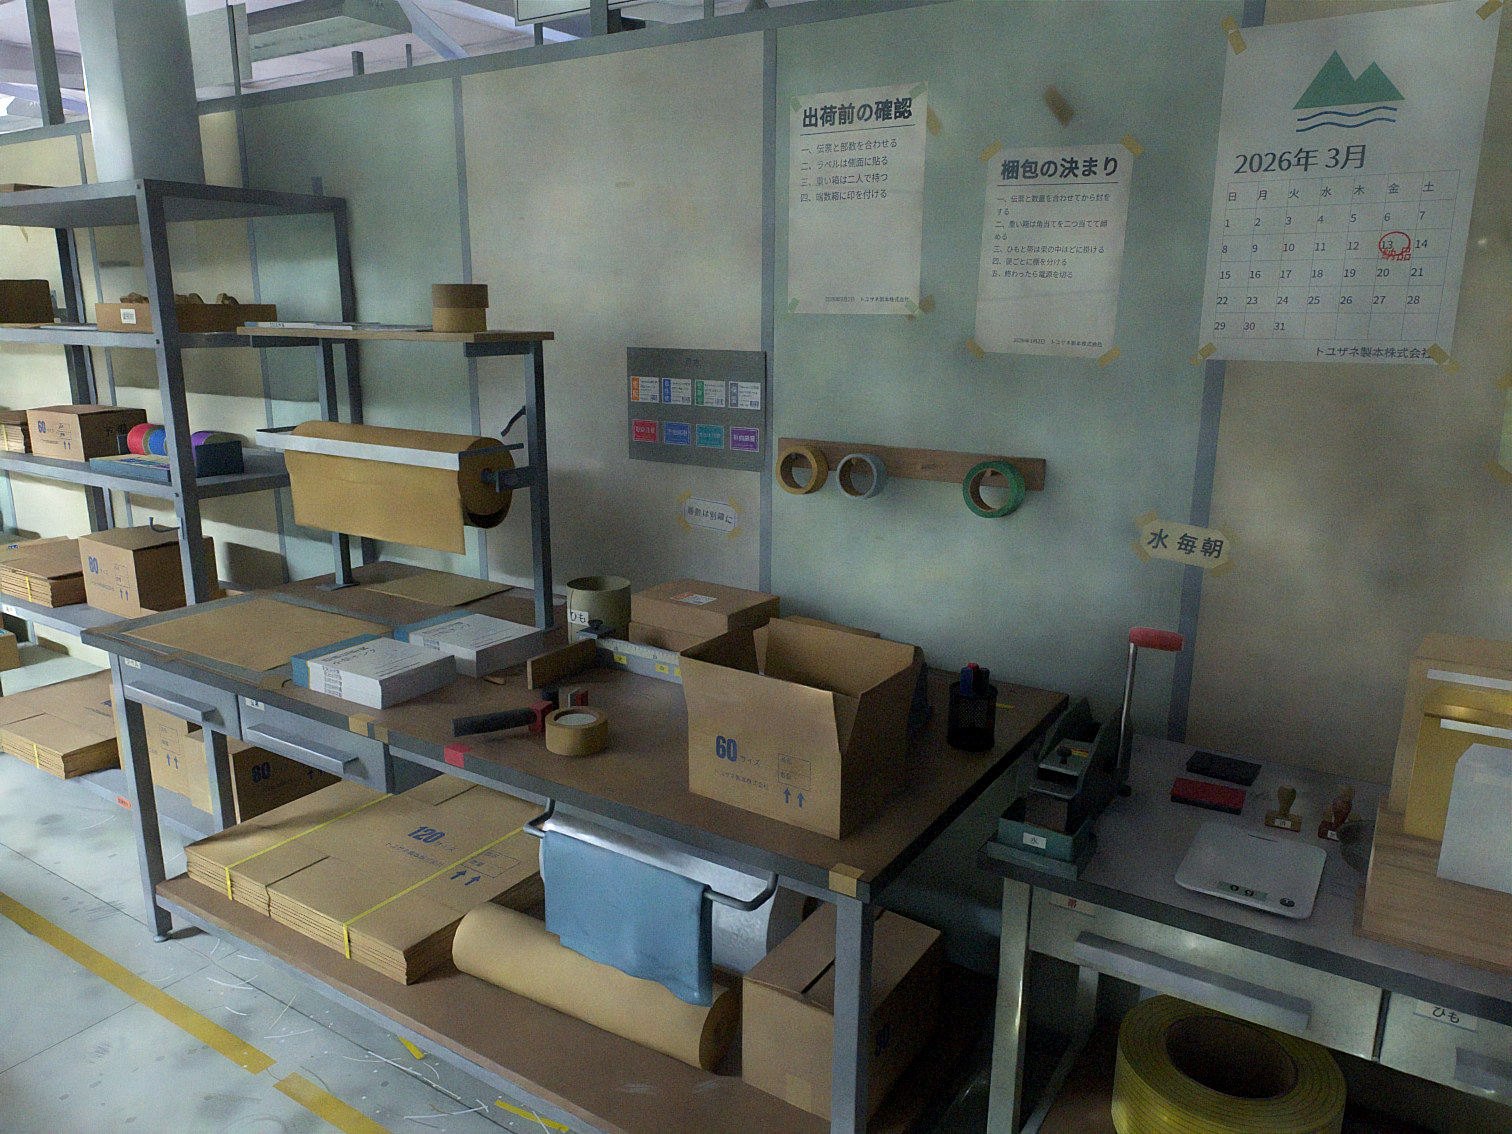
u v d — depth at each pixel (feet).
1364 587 5.845
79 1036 7.588
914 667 5.192
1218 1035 6.278
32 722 11.417
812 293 7.288
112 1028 7.673
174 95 9.278
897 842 4.952
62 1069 7.261
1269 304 5.813
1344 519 5.832
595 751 5.896
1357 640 5.915
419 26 16.928
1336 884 4.932
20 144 12.434
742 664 5.734
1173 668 6.487
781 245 7.354
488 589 9.202
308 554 10.989
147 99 9.138
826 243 7.159
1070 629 6.786
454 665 6.978
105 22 8.932
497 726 6.046
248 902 8.246
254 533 11.436
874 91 6.772
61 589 10.816
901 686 5.141
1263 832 5.417
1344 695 6.005
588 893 5.315
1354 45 5.381
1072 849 4.877
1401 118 5.336
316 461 8.326
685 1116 6.156
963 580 7.116
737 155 7.400
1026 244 6.449
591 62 7.903
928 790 5.485
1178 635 5.178
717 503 8.063
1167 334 6.132
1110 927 5.064
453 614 7.859
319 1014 7.838
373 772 6.610
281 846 8.644
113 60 9.001
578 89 8.014
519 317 8.784
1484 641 4.395
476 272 8.943
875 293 7.040
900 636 7.456
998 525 6.908
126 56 9.013
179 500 8.767
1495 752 4.205
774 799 5.144
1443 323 5.410
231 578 11.846
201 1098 7.005
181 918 9.046
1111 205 6.146
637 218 7.956
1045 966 7.355
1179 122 5.883
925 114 6.626
